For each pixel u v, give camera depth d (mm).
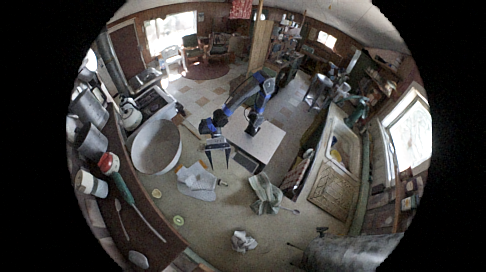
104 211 131
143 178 547
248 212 571
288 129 2117
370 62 1075
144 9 1032
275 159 1767
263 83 485
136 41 1592
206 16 2710
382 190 436
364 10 318
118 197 175
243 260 410
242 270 371
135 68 2115
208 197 581
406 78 392
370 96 959
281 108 2395
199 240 441
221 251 426
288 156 1822
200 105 2147
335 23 1536
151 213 189
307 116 2403
